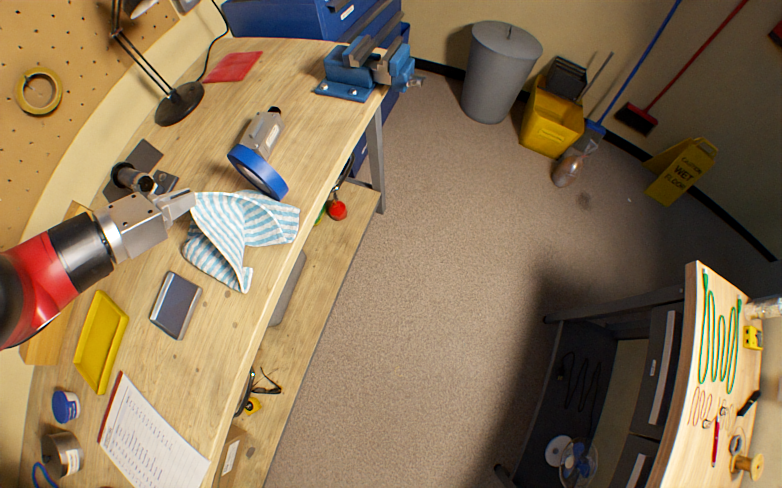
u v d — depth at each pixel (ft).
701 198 4.888
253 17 2.106
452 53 5.163
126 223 0.740
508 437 3.721
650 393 1.645
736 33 1.620
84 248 0.596
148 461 1.095
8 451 0.836
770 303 1.060
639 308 2.185
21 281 0.312
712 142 3.513
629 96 4.049
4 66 0.546
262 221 1.447
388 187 4.926
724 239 4.694
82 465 1.010
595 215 4.799
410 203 4.834
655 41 2.567
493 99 4.642
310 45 2.047
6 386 0.933
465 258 4.550
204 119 1.814
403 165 5.062
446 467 3.610
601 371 3.363
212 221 1.218
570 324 3.580
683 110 3.469
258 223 1.466
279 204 1.488
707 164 3.524
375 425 3.819
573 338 3.521
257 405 3.075
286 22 2.131
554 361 3.438
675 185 4.365
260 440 3.021
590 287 4.389
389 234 4.671
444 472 3.586
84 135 1.384
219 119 1.803
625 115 4.305
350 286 4.427
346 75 1.716
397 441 3.745
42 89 0.844
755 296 4.187
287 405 3.170
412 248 4.601
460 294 4.383
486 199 4.863
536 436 3.146
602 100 4.519
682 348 1.393
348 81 1.768
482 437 3.737
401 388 3.982
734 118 2.727
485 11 3.938
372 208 3.921
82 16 0.840
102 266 0.674
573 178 4.636
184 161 1.697
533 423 3.220
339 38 2.513
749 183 3.454
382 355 4.125
